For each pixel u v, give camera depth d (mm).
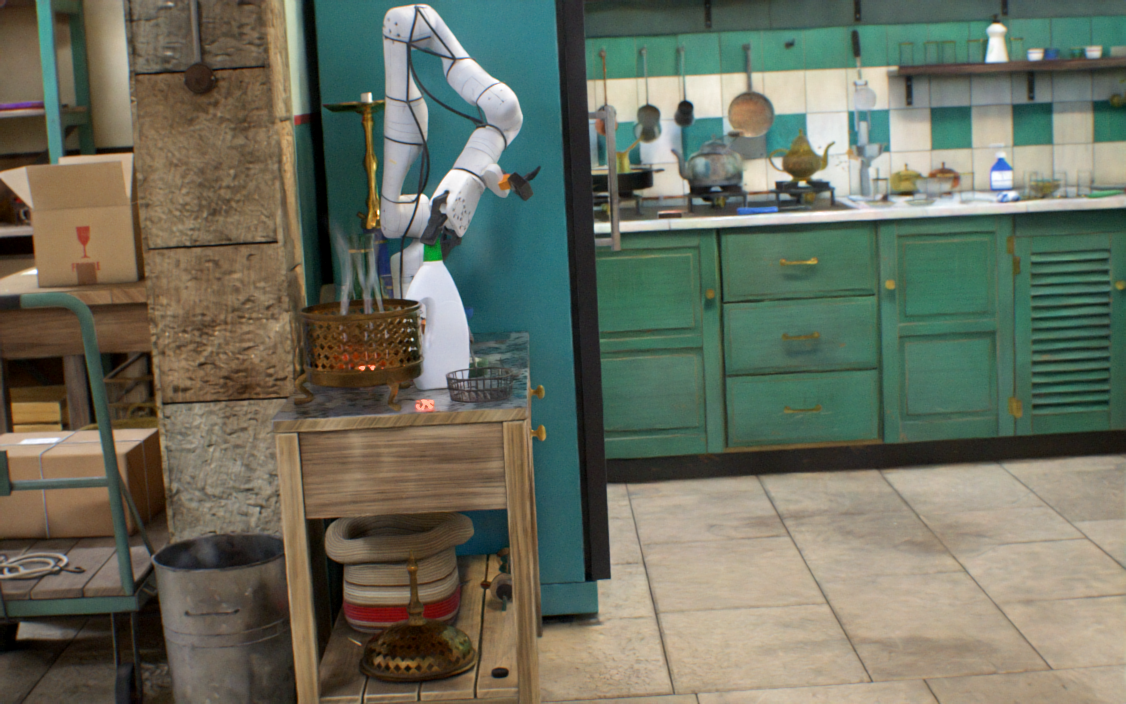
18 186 4388
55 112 5472
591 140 5934
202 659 3300
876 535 4788
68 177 4280
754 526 4957
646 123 5866
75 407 5140
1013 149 5961
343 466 3079
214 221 3478
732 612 4176
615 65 5895
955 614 4058
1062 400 5502
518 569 3104
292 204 3621
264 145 3456
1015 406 5495
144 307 4309
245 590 3286
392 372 3087
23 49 5864
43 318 4309
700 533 4914
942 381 5489
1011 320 5458
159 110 3439
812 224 5404
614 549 4795
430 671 3203
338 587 4020
